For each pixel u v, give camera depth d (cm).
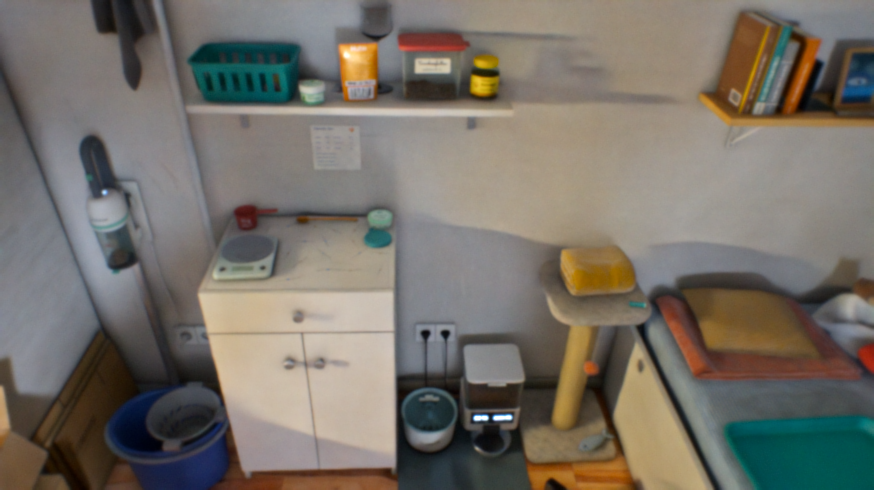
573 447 209.3
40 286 171.6
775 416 164.4
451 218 189.4
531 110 170.0
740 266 205.8
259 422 181.0
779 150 181.0
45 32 152.4
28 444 148.1
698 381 174.3
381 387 174.8
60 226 181.5
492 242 195.4
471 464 205.2
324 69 160.7
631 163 181.2
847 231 199.3
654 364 201.0
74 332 189.0
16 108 163.2
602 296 179.0
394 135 172.4
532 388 234.1
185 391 193.7
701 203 190.5
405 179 180.7
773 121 153.7
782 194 189.9
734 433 157.7
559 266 191.0
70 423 180.3
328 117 168.5
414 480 199.5
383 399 177.7
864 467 151.0
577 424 217.6
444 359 224.8
